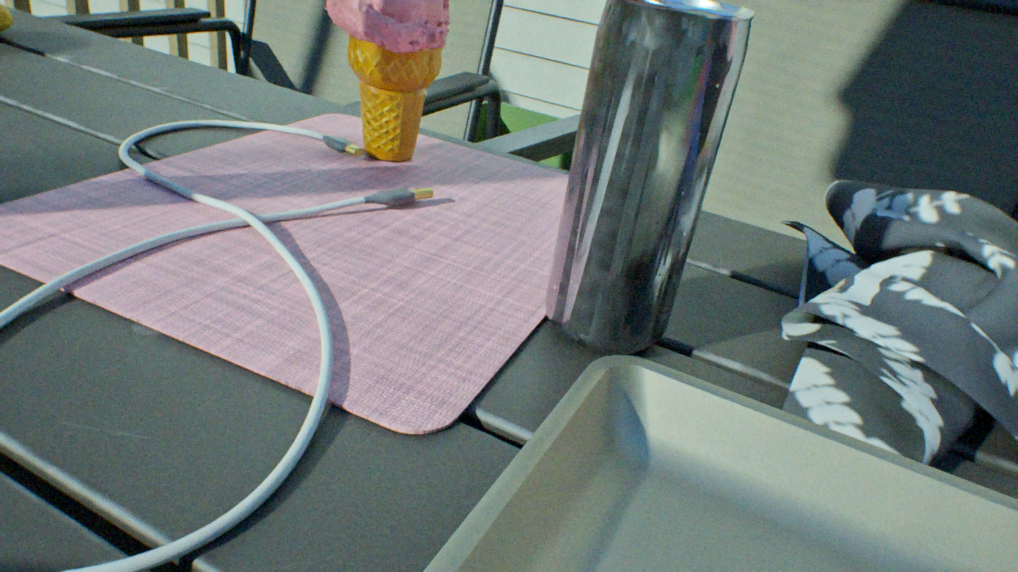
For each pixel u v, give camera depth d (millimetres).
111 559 172
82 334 249
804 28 990
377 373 250
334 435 222
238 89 561
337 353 258
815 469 217
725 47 228
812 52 988
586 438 215
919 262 326
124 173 376
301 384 239
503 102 2070
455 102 1029
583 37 1892
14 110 444
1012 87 880
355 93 1280
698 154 244
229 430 217
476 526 166
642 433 235
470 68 1192
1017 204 888
